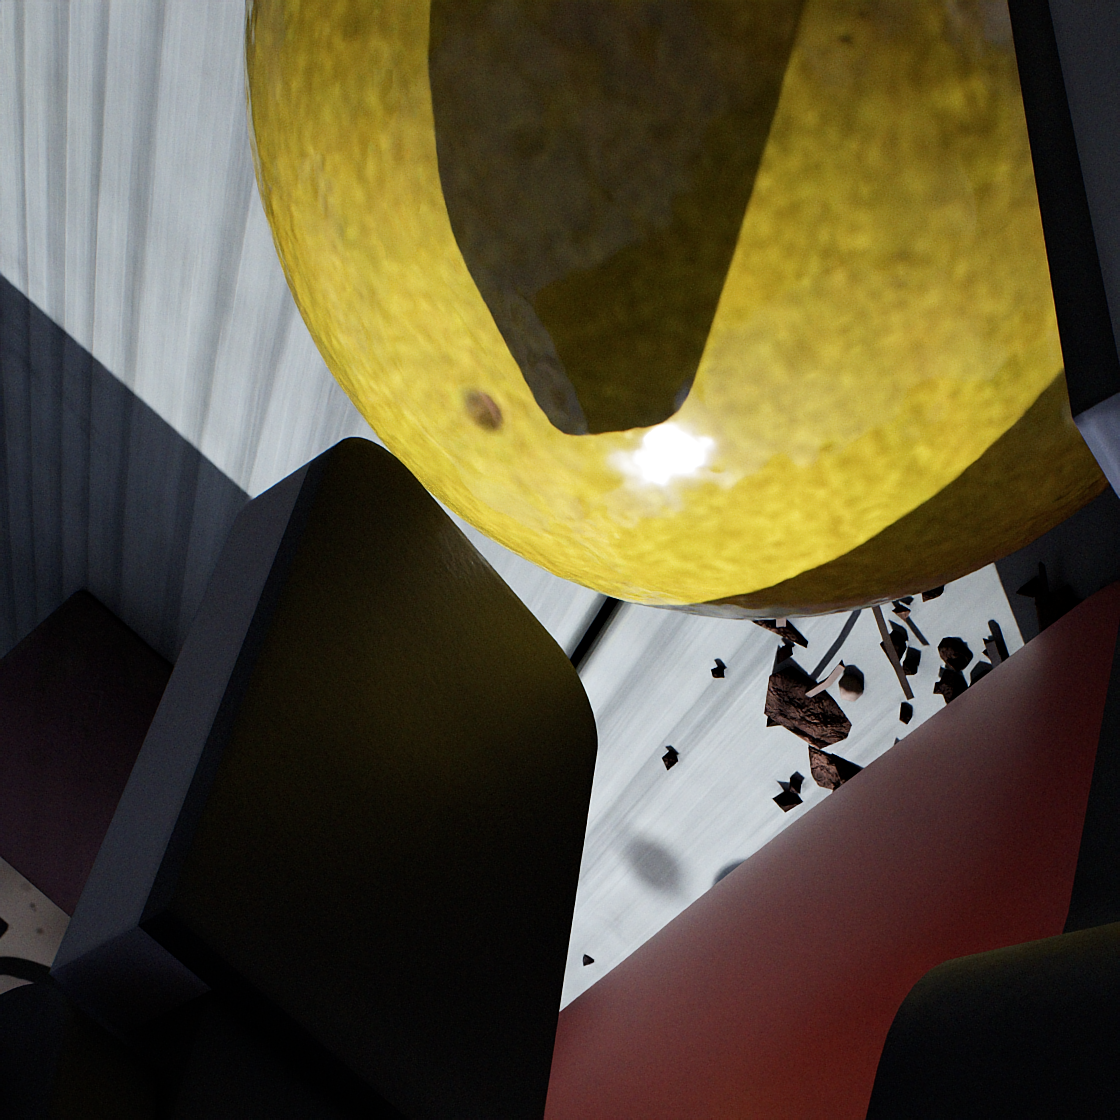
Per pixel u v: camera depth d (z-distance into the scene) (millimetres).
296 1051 76
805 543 111
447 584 98
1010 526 116
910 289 98
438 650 95
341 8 100
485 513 118
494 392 107
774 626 236
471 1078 84
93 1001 75
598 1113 137
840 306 98
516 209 98
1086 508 189
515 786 97
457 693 95
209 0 216
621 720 283
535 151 96
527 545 120
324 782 83
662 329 99
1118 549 190
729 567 114
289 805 80
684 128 94
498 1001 88
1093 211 61
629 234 97
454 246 101
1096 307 57
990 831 149
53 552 380
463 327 105
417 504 99
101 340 297
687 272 97
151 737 84
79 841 371
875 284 97
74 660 379
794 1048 135
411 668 92
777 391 101
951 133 94
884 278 97
